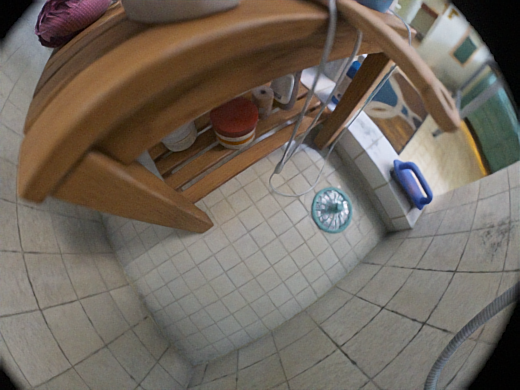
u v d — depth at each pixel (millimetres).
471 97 425
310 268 457
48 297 164
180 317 432
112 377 167
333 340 251
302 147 523
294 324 393
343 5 51
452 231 203
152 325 405
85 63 56
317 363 217
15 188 168
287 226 479
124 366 215
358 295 328
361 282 365
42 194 55
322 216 469
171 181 370
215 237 475
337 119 372
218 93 106
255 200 493
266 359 307
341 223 465
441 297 133
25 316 91
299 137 530
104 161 81
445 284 142
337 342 238
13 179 165
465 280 104
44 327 117
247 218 484
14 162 171
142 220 173
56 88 53
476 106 216
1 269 83
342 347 217
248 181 503
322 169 491
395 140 569
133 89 56
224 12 57
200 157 379
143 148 107
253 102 348
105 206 110
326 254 463
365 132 416
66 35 66
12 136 161
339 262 458
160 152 383
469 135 641
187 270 460
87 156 68
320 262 459
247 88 117
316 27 69
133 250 468
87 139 58
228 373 310
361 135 414
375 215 481
